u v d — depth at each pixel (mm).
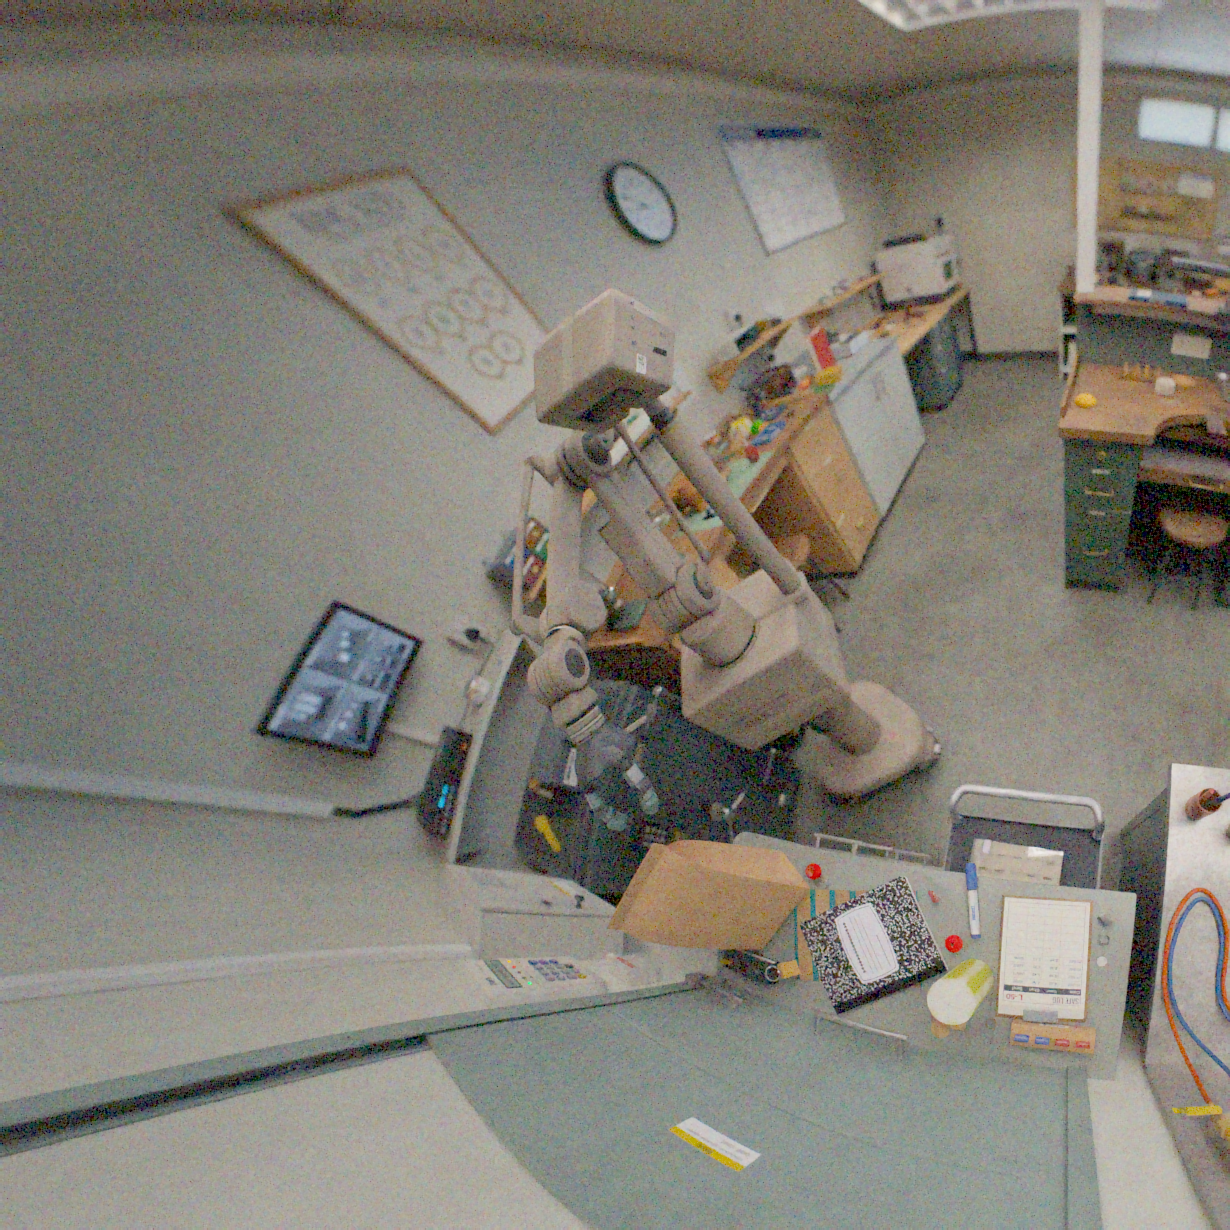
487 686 476
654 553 494
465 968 182
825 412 1332
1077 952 673
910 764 1536
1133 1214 277
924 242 1460
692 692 755
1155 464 1365
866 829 1687
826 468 1489
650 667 1063
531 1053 167
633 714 812
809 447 1327
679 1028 402
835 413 1411
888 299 1854
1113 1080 619
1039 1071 603
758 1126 283
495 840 585
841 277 1413
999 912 705
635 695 811
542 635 281
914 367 2177
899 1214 226
